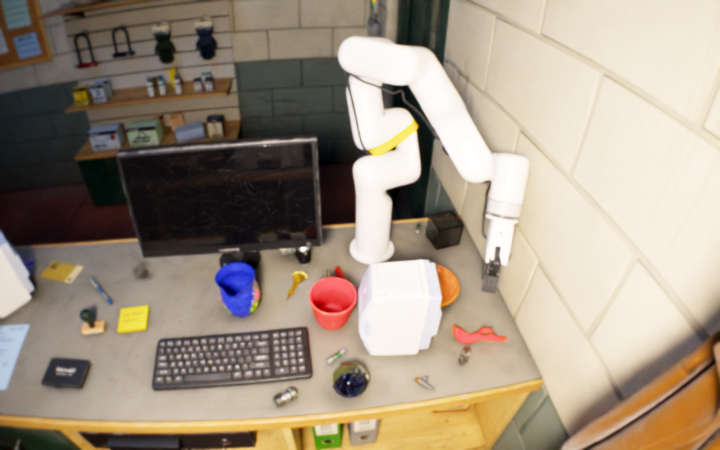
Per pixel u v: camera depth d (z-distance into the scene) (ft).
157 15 8.078
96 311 3.238
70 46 8.029
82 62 8.324
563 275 2.639
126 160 2.857
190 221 3.183
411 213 8.216
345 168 11.042
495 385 2.851
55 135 9.329
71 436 2.687
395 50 2.677
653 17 1.617
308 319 3.327
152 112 9.449
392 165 3.378
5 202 9.484
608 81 2.029
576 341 2.493
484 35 3.490
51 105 8.823
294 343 3.054
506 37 3.105
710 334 1.454
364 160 3.368
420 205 7.524
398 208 9.321
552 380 2.778
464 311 3.427
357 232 3.807
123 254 3.838
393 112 3.346
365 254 3.872
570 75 2.368
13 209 9.238
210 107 9.657
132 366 2.845
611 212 2.126
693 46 1.425
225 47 8.864
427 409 2.788
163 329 3.153
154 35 8.040
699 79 1.429
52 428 2.426
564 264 2.623
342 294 3.317
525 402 3.186
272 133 10.440
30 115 8.847
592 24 2.070
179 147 2.898
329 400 2.749
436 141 5.149
